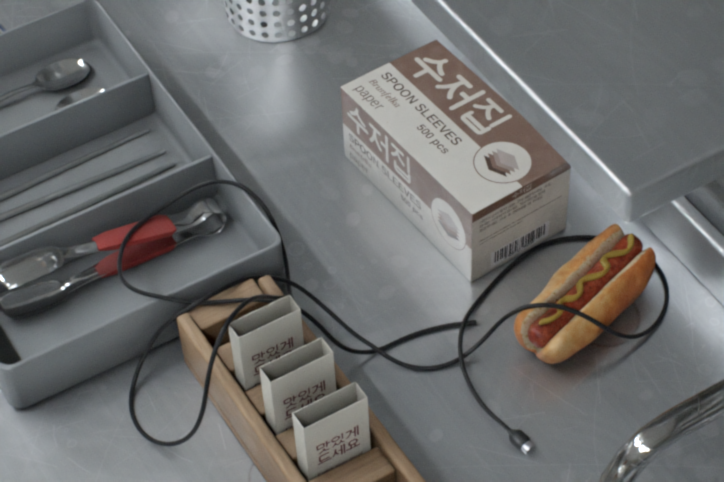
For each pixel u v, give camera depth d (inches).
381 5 72.33
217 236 63.88
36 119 65.42
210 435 58.15
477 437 57.68
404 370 59.66
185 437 56.70
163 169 66.09
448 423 58.10
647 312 60.91
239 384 57.32
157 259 63.25
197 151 65.23
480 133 62.05
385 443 54.68
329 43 70.88
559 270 60.31
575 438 57.48
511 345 60.19
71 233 62.41
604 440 57.37
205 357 57.26
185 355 59.53
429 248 63.30
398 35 71.04
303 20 71.89
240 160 66.64
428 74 64.19
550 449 57.23
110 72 70.04
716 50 45.25
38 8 73.16
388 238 63.70
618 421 57.86
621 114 43.78
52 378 58.73
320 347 55.09
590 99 44.19
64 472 57.35
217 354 57.67
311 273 62.73
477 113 62.73
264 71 69.92
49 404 59.25
